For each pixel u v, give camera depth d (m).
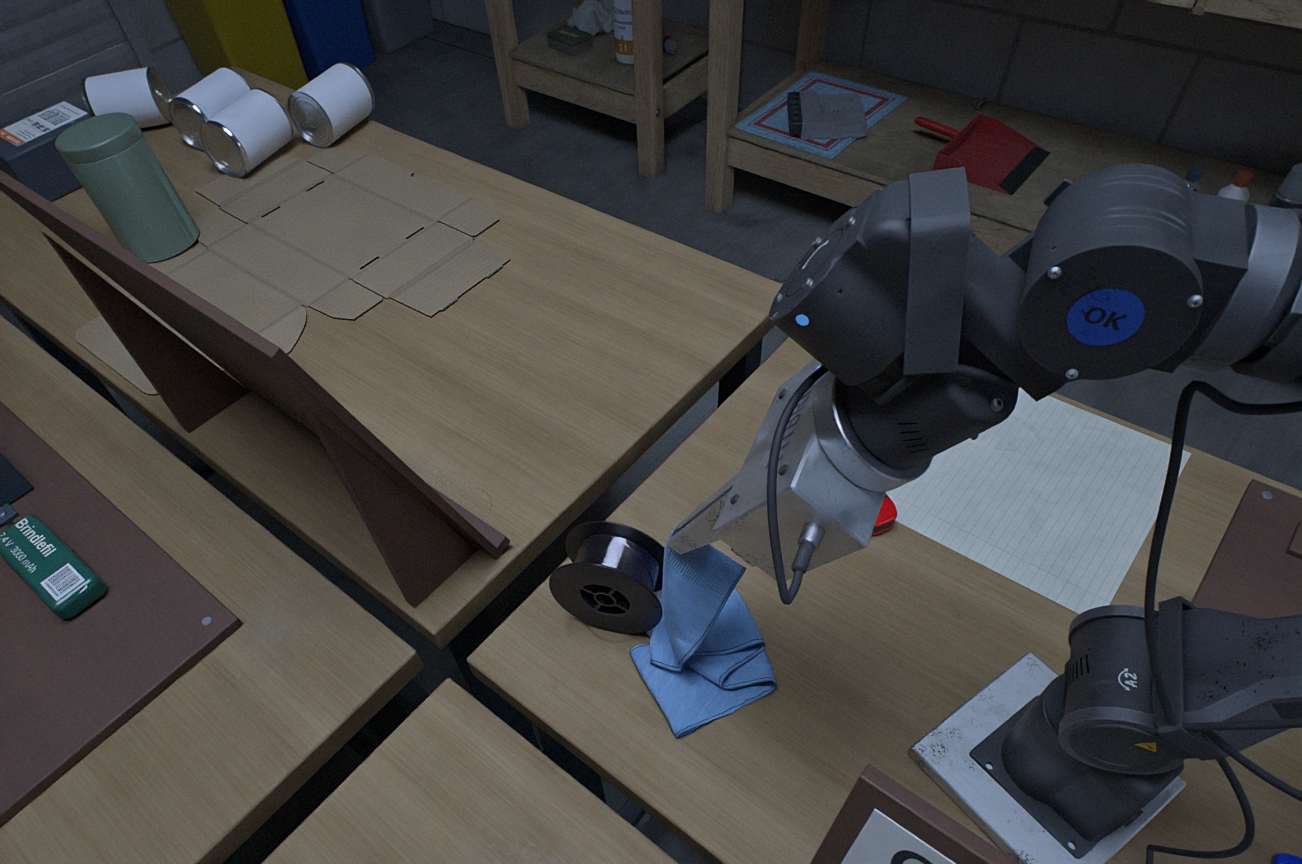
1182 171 1.970
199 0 2.721
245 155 1.145
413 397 0.874
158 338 0.788
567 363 0.888
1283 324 0.261
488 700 0.885
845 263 0.307
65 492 0.809
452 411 0.856
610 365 0.881
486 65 3.204
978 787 0.566
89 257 0.684
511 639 0.683
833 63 2.443
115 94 1.243
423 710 0.650
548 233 1.042
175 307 0.561
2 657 0.696
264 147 1.170
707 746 0.614
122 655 0.688
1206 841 0.549
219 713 0.662
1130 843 0.551
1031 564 0.689
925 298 0.301
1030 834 0.545
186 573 0.736
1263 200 1.877
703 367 0.868
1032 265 0.286
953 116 2.205
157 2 2.902
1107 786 0.491
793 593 0.363
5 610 0.726
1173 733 0.411
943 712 0.617
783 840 0.569
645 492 0.769
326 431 0.530
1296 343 0.261
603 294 0.957
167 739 0.651
